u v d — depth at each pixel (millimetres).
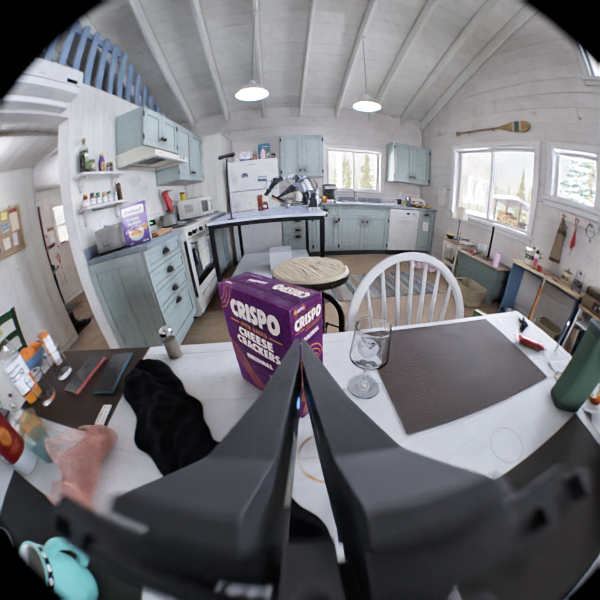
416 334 559
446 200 3147
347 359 491
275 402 61
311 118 3000
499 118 1518
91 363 428
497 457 247
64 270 2610
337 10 923
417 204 3524
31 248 984
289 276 922
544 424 265
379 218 3544
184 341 1787
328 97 2654
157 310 1363
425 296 2452
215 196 2924
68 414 284
